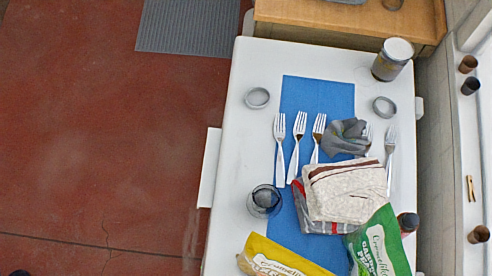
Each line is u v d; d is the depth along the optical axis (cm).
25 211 216.5
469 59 147.7
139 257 213.9
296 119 147.4
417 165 169.0
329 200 134.4
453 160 142.8
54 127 232.3
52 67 243.8
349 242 128.4
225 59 253.2
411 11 164.2
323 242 135.9
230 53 254.3
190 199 225.4
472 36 144.4
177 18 259.3
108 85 242.7
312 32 164.8
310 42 169.8
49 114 234.5
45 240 212.6
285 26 163.2
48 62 244.7
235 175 141.1
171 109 240.7
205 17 261.2
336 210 134.6
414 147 149.1
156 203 223.4
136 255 214.1
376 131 149.8
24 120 232.3
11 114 232.8
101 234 216.0
